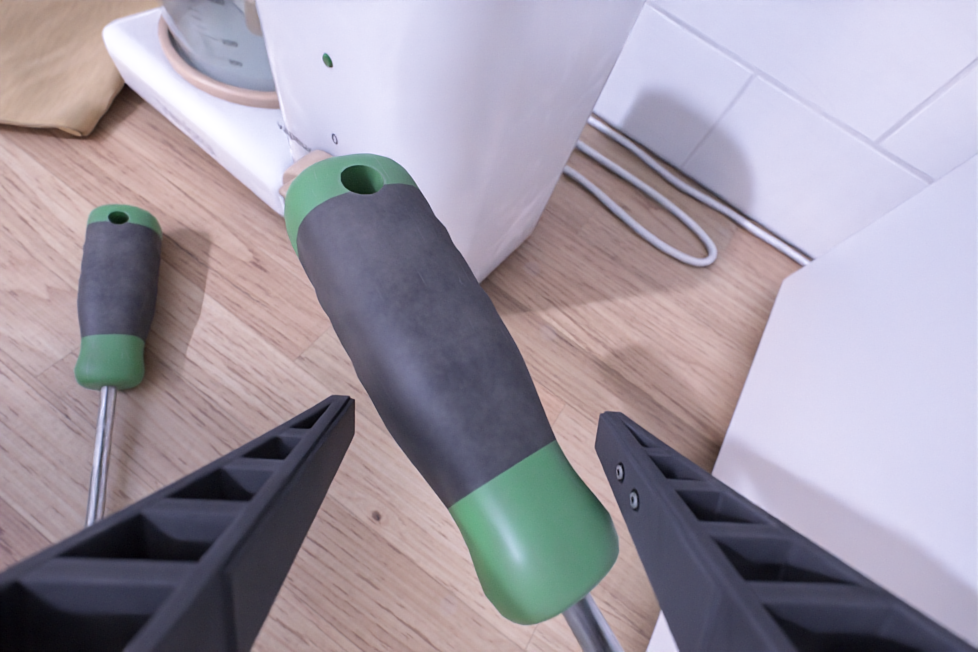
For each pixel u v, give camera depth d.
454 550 0.236
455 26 0.118
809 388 0.242
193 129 0.277
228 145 0.263
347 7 0.128
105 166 0.287
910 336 0.202
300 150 0.206
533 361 0.296
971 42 0.263
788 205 0.386
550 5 0.127
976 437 0.147
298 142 0.202
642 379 0.310
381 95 0.144
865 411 0.197
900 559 0.144
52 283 0.249
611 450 0.088
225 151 0.268
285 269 0.285
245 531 0.052
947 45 0.269
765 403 0.271
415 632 0.217
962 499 0.139
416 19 0.118
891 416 0.183
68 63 0.300
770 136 0.356
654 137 0.411
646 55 0.366
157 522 0.054
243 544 0.050
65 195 0.273
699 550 0.056
